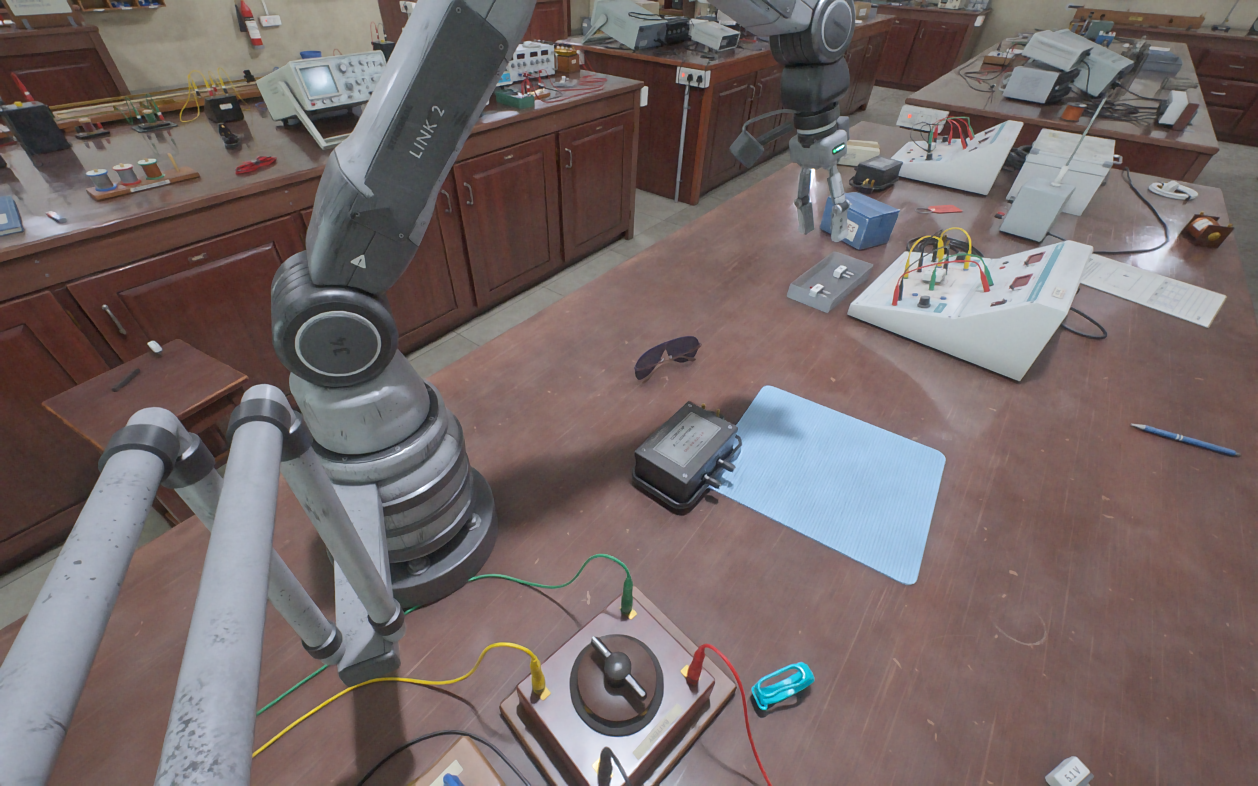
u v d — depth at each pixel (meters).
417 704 0.546
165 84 5.723
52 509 1.557
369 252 0.414
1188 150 2.209
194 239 1.562
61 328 1.402
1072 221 1.543
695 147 3.604
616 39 3.539
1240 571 0.687
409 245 0.424
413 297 2.250
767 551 0.692
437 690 0.557
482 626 0.609
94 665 0.567
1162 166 2.284
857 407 0.909
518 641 0.597
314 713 0.538
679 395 0.921
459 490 0.597
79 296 1.403
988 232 1.470
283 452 0.256
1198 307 1.185
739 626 0.616
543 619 0.617
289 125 2.068
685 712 0.492
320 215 0.393
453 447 0.574
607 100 2.694
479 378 0.942
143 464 0.205
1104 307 1.181
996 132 1.712
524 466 0.791
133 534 0.182
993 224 1.512
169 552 0.670
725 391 0.932
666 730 0.480
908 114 2.703
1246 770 0.521
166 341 1.603
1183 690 0.575
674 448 0.731
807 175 0.605
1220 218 1.588
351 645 0.399
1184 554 0.704
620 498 0.751
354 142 0.394
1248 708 0.563
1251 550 0.712
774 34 0.486
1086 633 0.620
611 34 3.542
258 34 6.071
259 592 0.158
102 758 0.505
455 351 2.466
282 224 1.721
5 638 0.586
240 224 1.639
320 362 0.437
